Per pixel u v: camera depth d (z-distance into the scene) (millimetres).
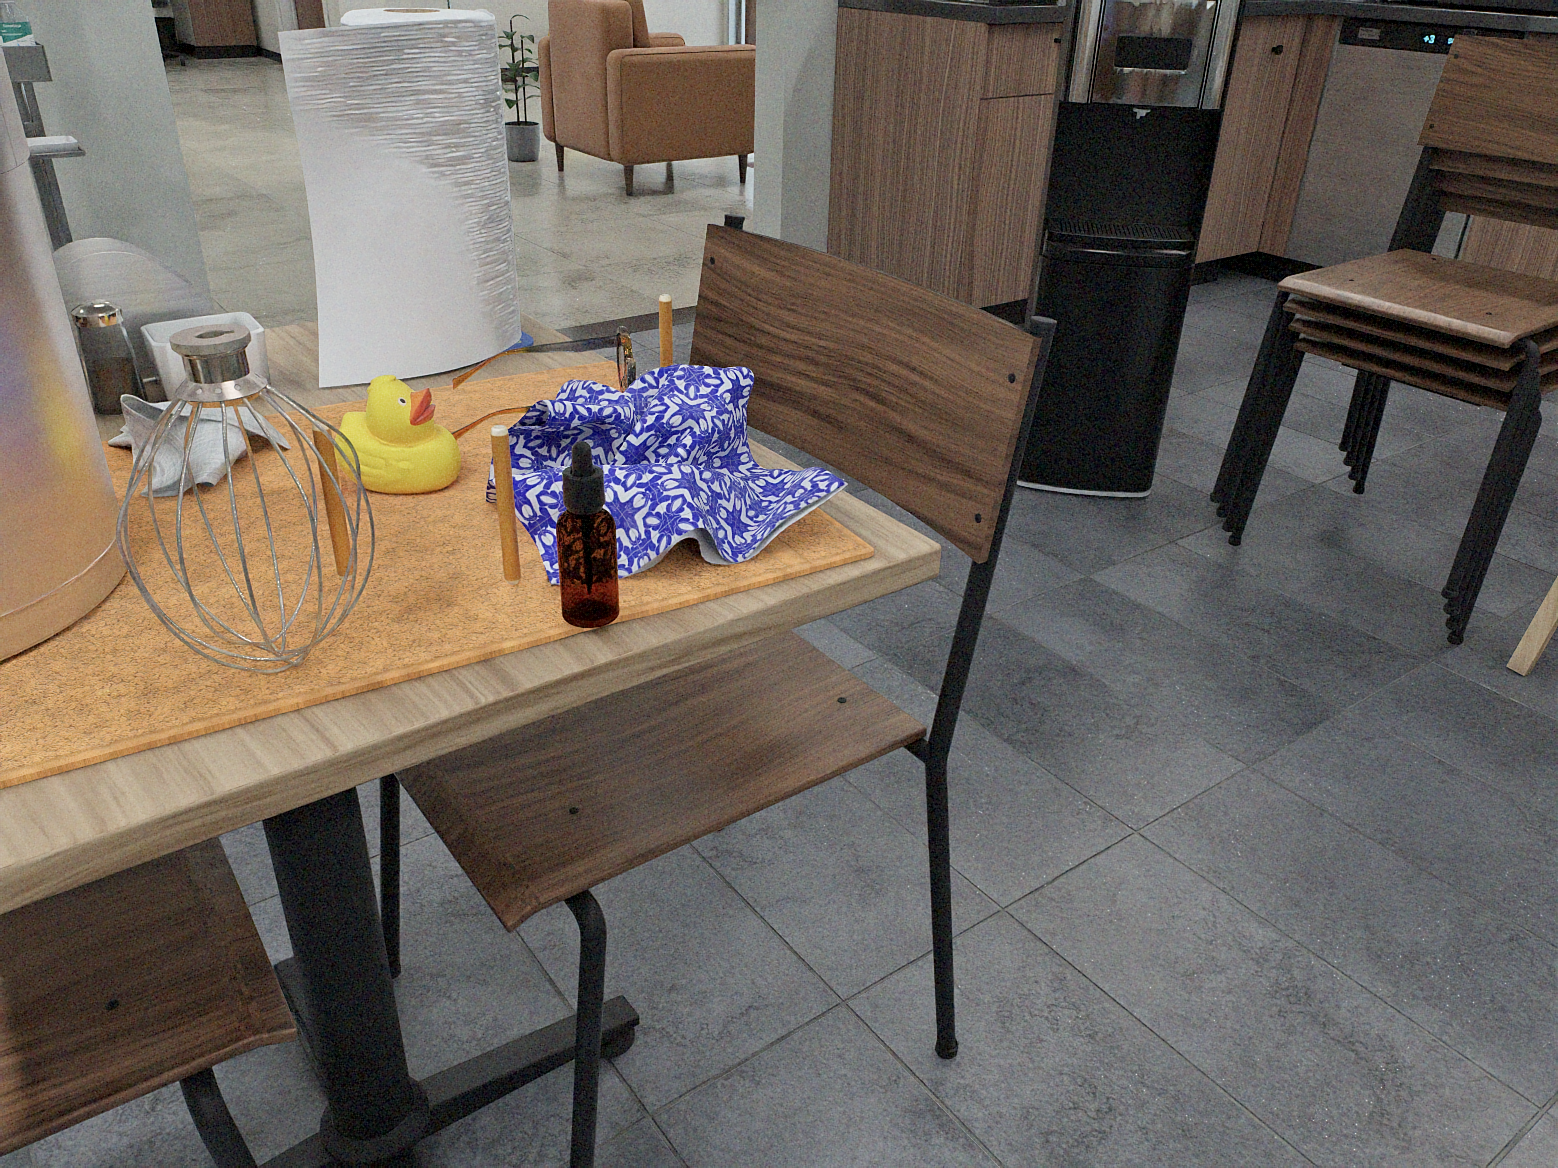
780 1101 1287
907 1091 1302
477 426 939
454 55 973
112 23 2550
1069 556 2417
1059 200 2525
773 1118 1269
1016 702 1959
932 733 1108
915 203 3543
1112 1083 1318
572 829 989
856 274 1128
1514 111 2167
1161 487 2727
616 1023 1324
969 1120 1273
